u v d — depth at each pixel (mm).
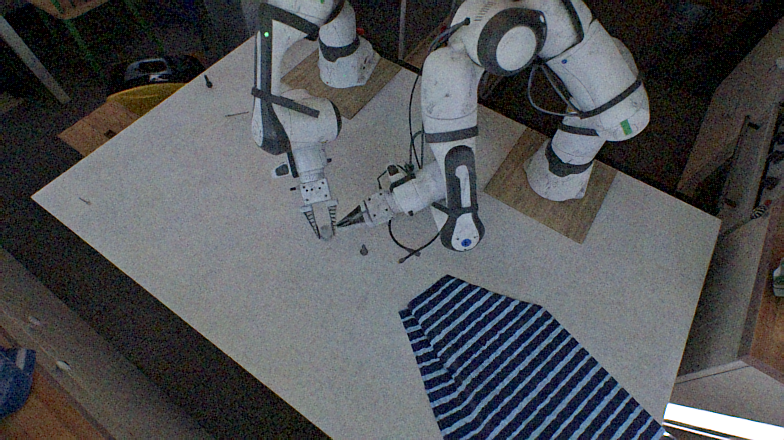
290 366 889
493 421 844
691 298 1001
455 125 772
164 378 1557
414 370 894
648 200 1144
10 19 2474
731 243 1184
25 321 1040
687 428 1217
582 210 1108
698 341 1060
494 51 648
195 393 1535
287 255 1022
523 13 637
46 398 756
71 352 1083
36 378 773
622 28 2761
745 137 1494
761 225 1092
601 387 885
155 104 1942
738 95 1880
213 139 1202
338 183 1138
